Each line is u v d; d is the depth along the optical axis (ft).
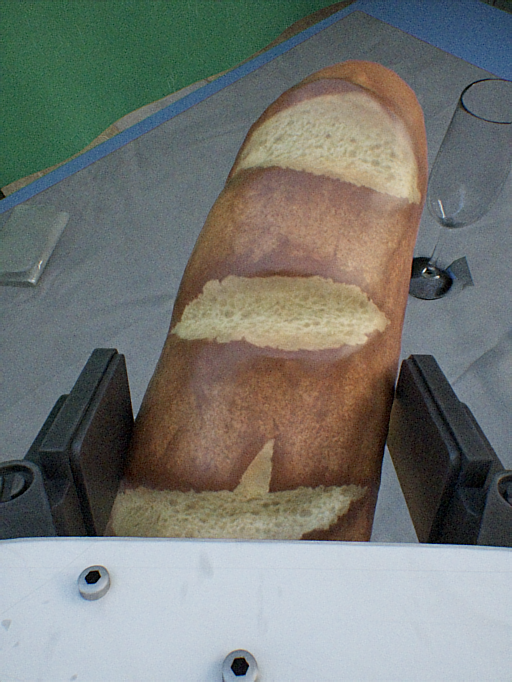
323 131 0.412
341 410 0.381
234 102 2.338
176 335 0.429
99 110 2.229
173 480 0.375
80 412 0.331
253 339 0.376
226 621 0.171
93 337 1.733
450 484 0.316
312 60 2.459
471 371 1.550
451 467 0.308
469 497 0.305
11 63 1.825
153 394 0.422
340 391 0.379
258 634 0.167
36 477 0.291
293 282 0.375
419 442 0.366
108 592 0.180
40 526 0.261
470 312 1.662
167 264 1.872
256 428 0.366
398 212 0.409
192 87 6.634
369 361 0.392
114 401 0.385
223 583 0.184
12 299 1.847
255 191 0.405
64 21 1.888
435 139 2.101
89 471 0.328
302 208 0.388
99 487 0.351
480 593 0.183
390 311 0.414
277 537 0.361
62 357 1.701
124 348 1.700
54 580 0.185
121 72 2.198
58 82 1.992
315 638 0.167
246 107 2.312
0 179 2.135
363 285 0.389
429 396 0.360
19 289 1.869
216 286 0.396
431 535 0.343
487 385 1.519
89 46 2.026
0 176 2.126
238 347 0.374
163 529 0.376
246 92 2.370
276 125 0.429
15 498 0.277
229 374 0.373
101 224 2.005
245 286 0.383
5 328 1.782
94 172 2.168
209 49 2.345
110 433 0.376
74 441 0.313
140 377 1.638
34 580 0.185
